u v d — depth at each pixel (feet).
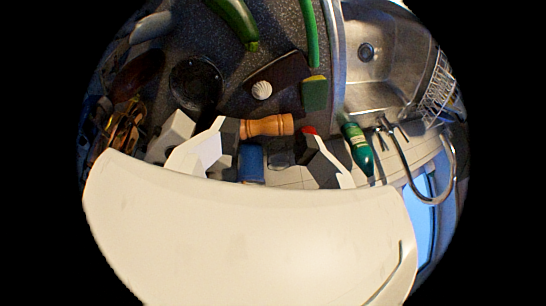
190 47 0.348
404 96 0.680
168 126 0.661
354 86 1.063
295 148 0.260
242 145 1.304
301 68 0.493
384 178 0.916
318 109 0.812
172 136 0.695
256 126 0.899
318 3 0.184
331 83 0.686
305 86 0.633
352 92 1.043
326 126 1.144
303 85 0.627
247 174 1.112
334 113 0.954
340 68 0.557
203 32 0.296
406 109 0.714
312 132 1.068
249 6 0.220
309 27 0.289
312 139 0.227
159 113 0.692
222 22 0.278
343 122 1.073
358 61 0.800
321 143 0.226
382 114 0.883
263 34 0.390
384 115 0.881
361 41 0.556
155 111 0.653
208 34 0.319
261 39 0.418
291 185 1.341
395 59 0.507
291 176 1.393
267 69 0.496
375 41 0.470
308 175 1.322
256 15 0.278
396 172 0.858
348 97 1.039
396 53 0.422
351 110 0.971
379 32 0.333
